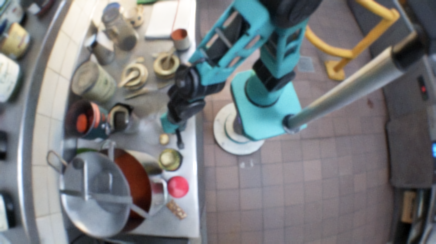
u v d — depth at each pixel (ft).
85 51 2.547
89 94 2.104
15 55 0.715
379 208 4.650
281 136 5.305
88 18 2.518
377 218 4.578
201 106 1.356
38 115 1.674
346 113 5.390
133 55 2.660
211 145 5.313
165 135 2.259
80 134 2.188
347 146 5.168
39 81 0.825
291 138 5.283
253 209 4.922
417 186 3.122
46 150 1.797
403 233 3.830
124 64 2.604
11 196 0.610
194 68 1.025
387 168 4.933
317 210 4.818
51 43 0.881
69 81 2.262
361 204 4.750
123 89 2.547
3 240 0.666
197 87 1.039
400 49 0.550
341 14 6.305
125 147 2.377
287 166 5.129
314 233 4.671
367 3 2.420
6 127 0.696
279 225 4.786
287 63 1.402
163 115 1.701
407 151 3.831
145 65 2.613
